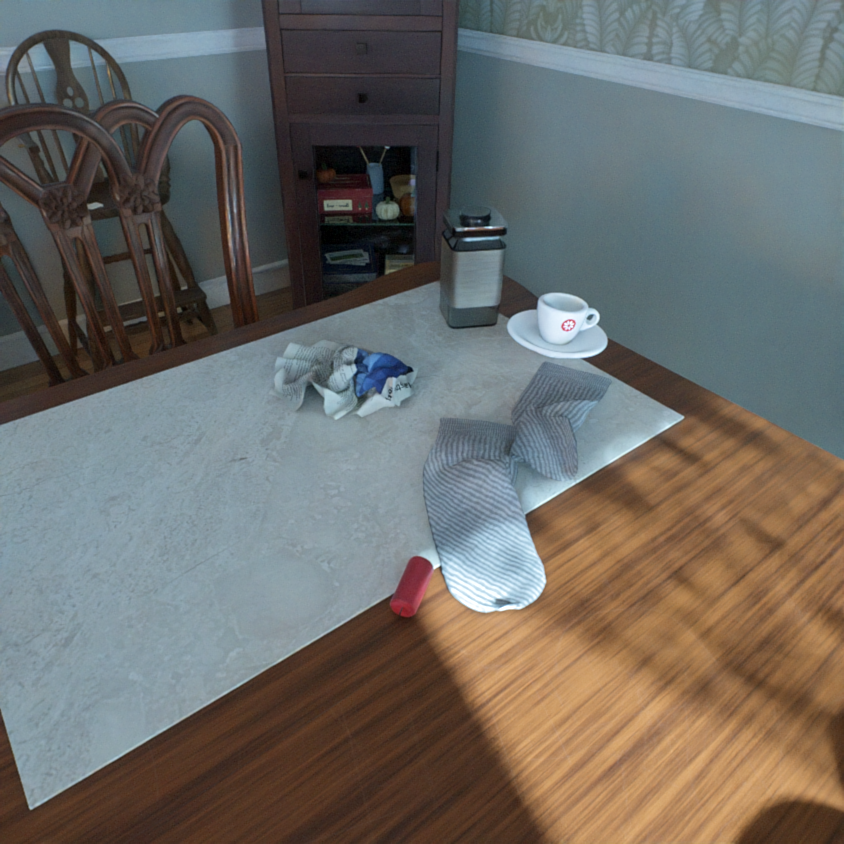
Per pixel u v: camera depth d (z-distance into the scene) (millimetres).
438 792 406
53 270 2137
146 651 478
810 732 440
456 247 797
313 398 734
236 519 585
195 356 805
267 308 2552
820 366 1669
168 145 957
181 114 957
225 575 535
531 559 551
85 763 414
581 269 2179
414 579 510
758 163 1610
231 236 1032
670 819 396
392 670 473
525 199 2263
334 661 478
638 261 1991
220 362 791
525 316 857
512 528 578
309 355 776
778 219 1621
